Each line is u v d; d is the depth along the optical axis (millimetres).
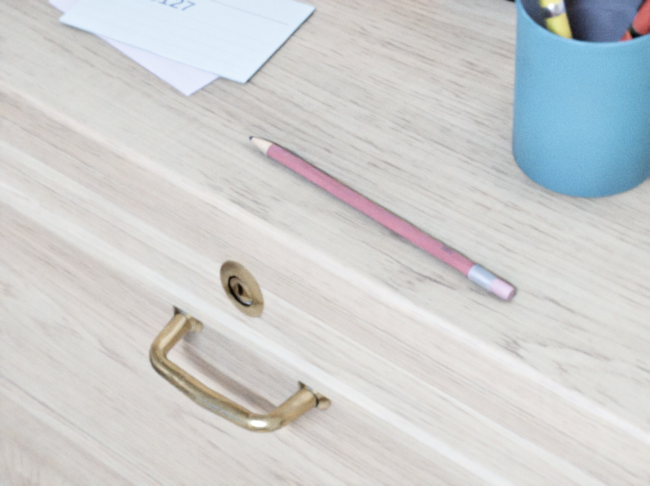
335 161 833
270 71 889
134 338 1003
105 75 895
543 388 723
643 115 772
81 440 1149
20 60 909
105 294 993
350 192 805
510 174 818
